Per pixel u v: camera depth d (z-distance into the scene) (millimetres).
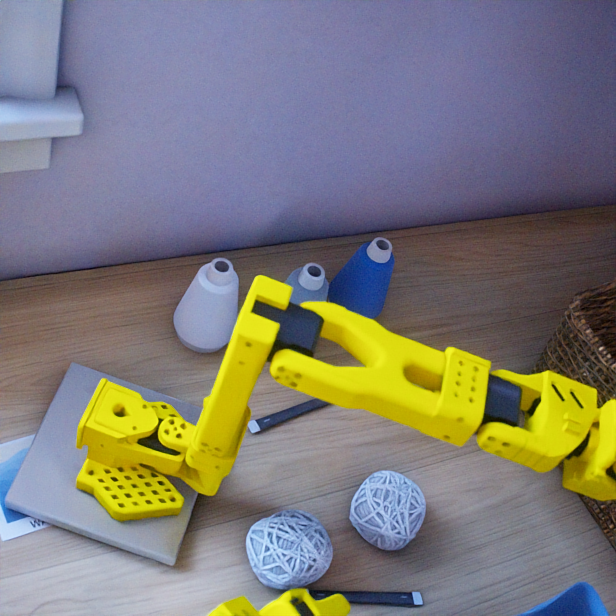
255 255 886
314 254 912
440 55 764
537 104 885
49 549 630
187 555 660
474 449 807
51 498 640
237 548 676
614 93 924
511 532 758
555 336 780
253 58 680
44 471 652
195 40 641
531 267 1002
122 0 584
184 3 608
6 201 700
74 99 617
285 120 757
